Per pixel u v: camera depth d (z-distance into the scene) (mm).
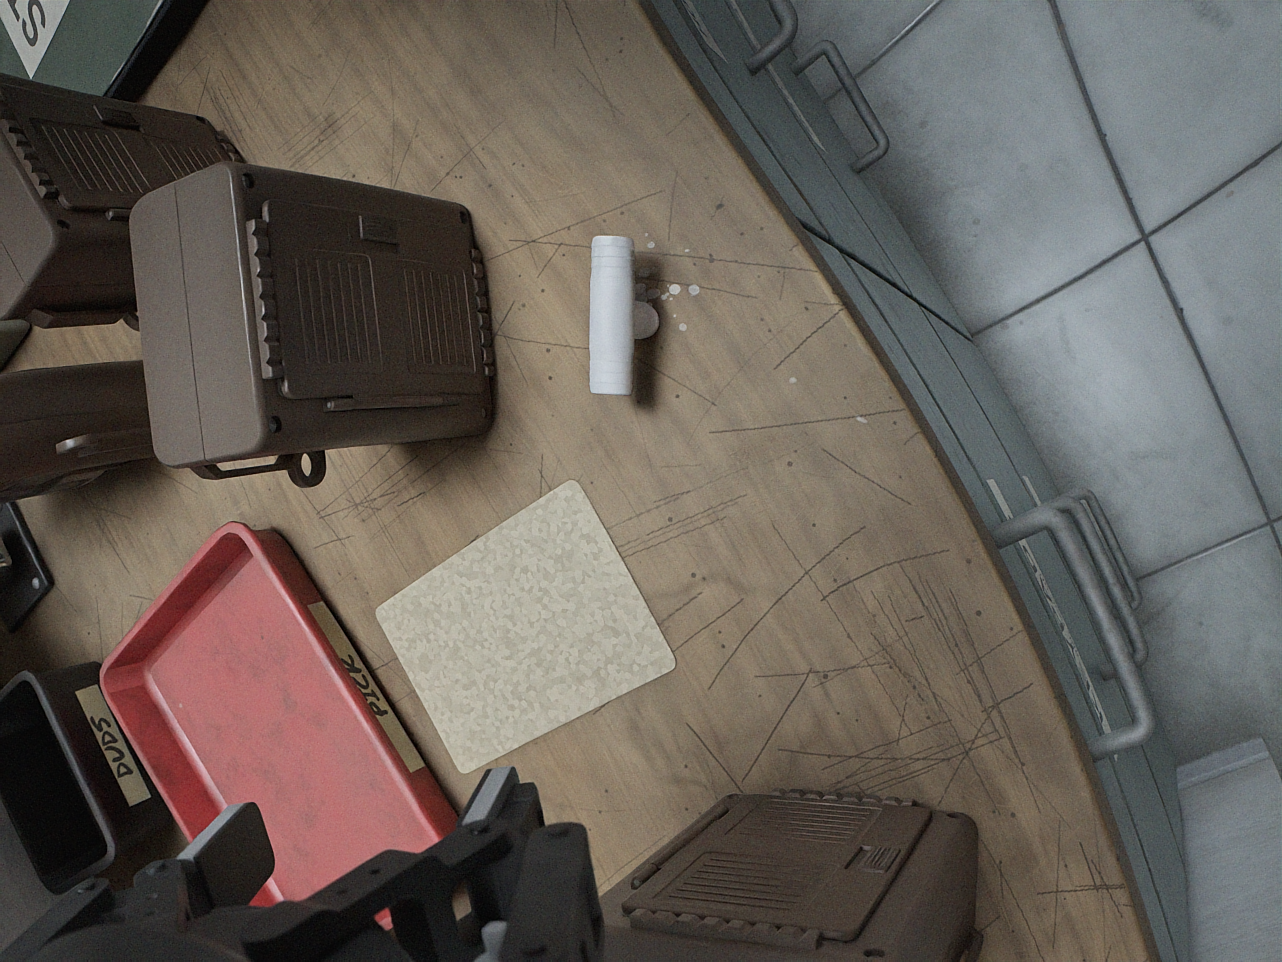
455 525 440
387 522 458
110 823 573
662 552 394
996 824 362
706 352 347
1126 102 782
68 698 574
